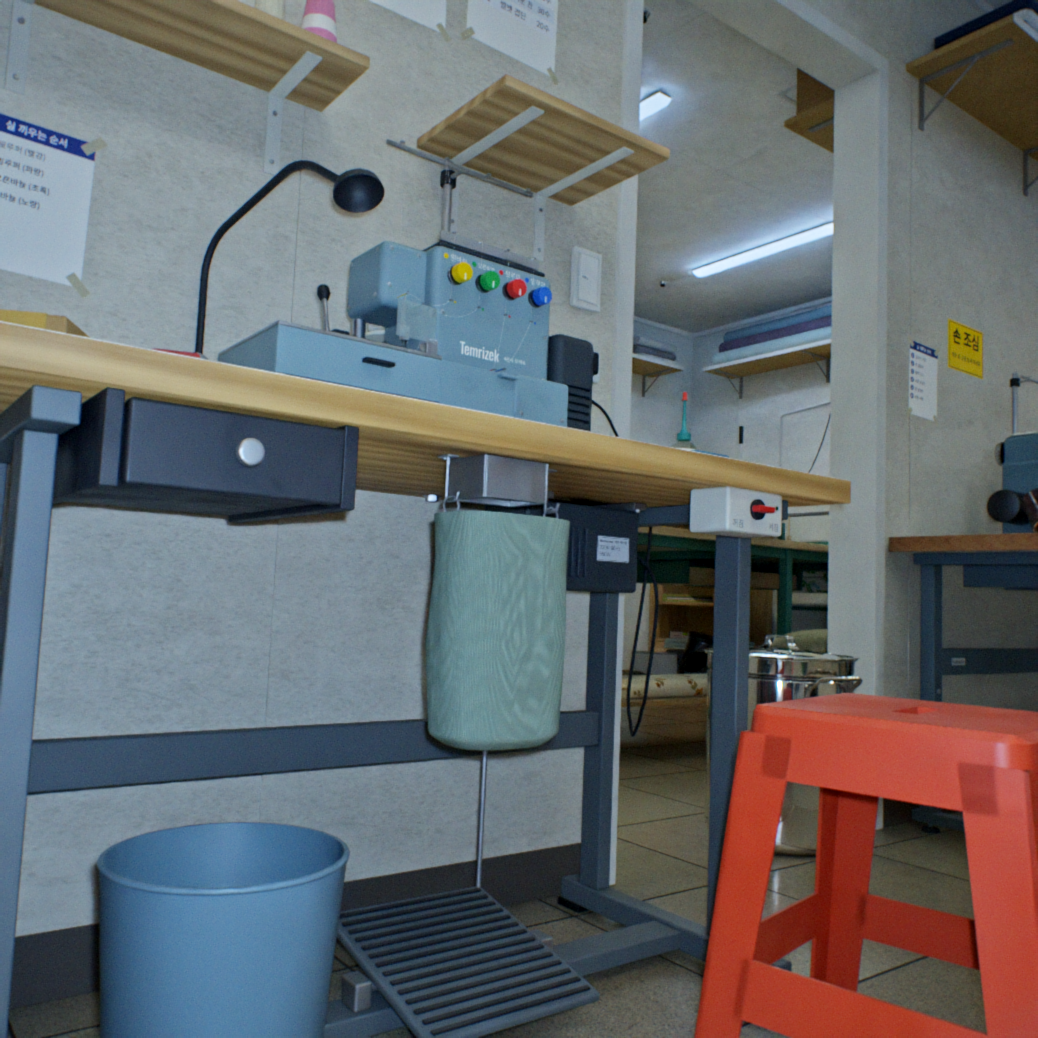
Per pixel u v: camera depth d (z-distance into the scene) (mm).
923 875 1973
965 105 2801
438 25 1663
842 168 2597
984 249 2870
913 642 2527
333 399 894
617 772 1831
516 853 1686
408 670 1569
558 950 1351
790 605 3874
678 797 2661
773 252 4924
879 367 2463
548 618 1082
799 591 5492
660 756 3358
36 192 1252
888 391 2506
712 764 1437
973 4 2879
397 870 1539
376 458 1143
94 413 811
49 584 1241
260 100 1453
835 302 2578
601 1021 1226
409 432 947
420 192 1625
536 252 1773
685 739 3804
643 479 1234
